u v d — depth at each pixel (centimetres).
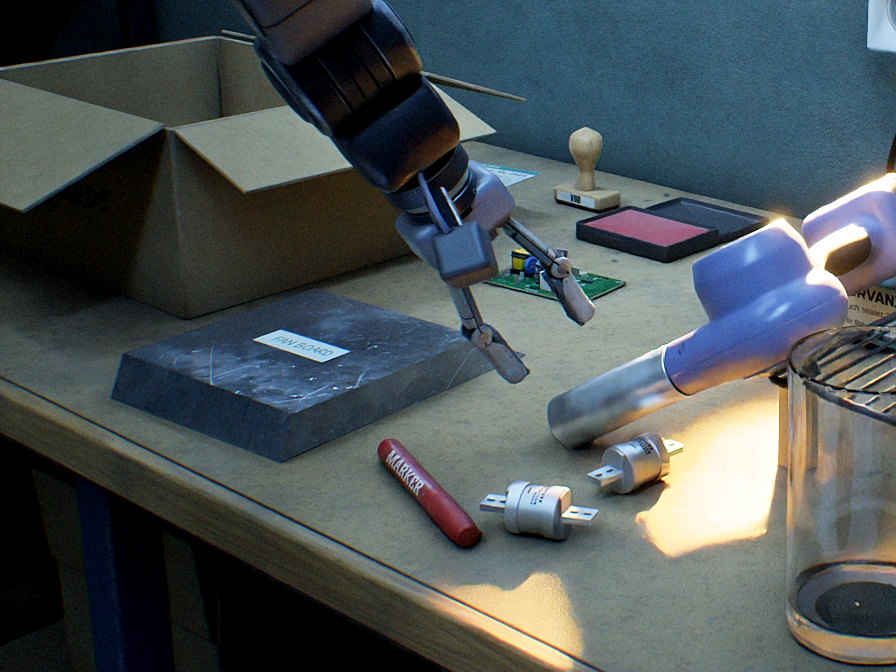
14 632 234.2
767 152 151.5
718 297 93.4
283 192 126.2
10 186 112.9
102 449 100.7
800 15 145.7
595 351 116.9
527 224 146.8
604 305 126.4
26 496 218.5
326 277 131.1
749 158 153.0
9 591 214.7
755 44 149.7
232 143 117.8
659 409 97.6
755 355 92.1
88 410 105.2
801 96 147.6
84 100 143.0
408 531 90.1
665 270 134.9
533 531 88.9
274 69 73.3
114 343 116.6
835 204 111.1
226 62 152.5
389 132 76.9
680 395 96.1
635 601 83.3
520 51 169.5
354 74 74.2
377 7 74.3
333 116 74.6
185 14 206.6
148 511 105.8
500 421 104.7
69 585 185.0
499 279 130.9
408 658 193.9
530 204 153.0
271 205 125.5
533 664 78.2
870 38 135.0
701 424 104.9
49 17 227.8
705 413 106.6
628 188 159.1
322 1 70.2
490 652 80.1
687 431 103.8
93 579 111.9
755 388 110.9
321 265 130.4
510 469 97.9
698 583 85.2
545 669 77.7
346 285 129.8
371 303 125.8
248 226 124.2
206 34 204.6
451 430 103.2
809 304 92.2
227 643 170.1
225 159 115.7
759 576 86.0
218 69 153.2
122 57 145.1
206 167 120.3
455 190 80.4
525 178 161.7
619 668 77.3
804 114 147.8
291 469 97.4
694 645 79.4
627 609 82.5
